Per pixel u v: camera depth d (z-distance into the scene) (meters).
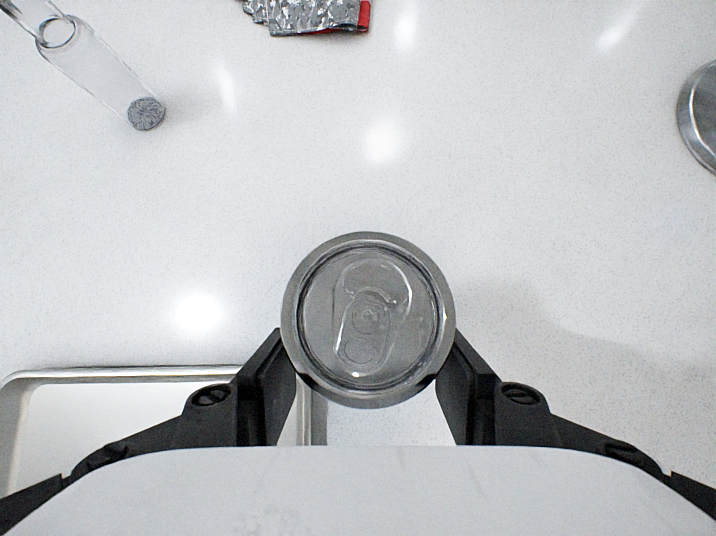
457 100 0.302
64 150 0.300
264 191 0.289
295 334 0.098
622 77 0.303
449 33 0.315
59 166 0.297
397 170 0.290
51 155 0.299
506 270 0.272
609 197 0.282
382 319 0.100
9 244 0.284
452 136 0.295
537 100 0.300
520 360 0.258
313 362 0.099
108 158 0.298
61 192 0.292
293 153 0.295
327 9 0.301
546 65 0.307
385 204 0.284
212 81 0.311
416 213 0.282
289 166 0.293
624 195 0.282
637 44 0.309
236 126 0.301
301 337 0.101
